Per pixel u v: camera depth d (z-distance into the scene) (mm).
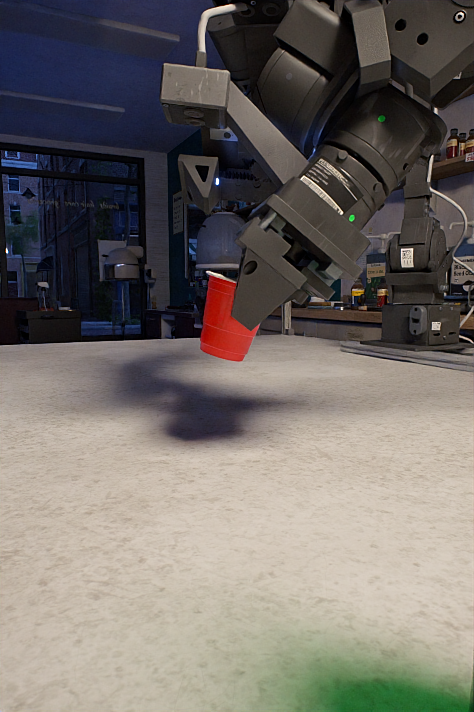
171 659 161
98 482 312
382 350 918
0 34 3089
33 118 4564
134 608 187
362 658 161
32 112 4413
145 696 146
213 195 429
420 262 844
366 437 410
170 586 201
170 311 4468
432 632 174
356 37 301
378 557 223
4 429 435
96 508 274
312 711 141
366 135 323
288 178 340
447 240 2342
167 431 428
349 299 2719
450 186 2312
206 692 147
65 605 189
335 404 532
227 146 440
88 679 153
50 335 3826
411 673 155
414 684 150
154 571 212
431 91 303
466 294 2075
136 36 3042
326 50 326
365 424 451
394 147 324
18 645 167
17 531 248
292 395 580
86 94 4017
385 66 303
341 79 327
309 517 263
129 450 376
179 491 298
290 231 323
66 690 148
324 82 329
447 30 291
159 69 3572
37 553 227
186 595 195
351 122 329
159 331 4810
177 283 5626
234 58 434
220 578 207
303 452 371
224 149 443
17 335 4313
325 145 336
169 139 5186
